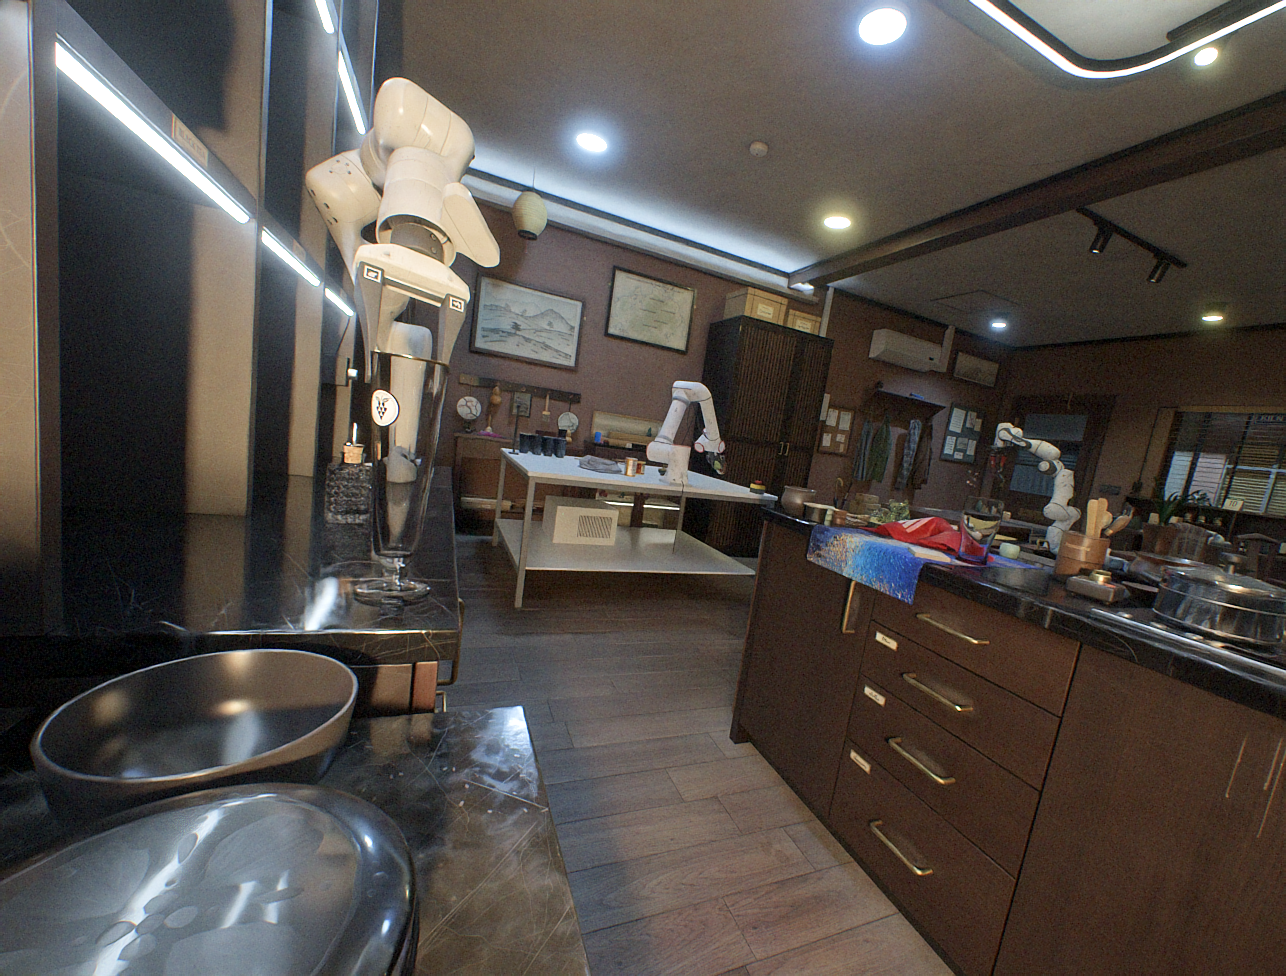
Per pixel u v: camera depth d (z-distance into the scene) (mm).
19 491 314
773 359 4516
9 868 181
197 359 618
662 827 1383
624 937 1070
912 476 6183
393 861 208
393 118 553
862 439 5768
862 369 5669
